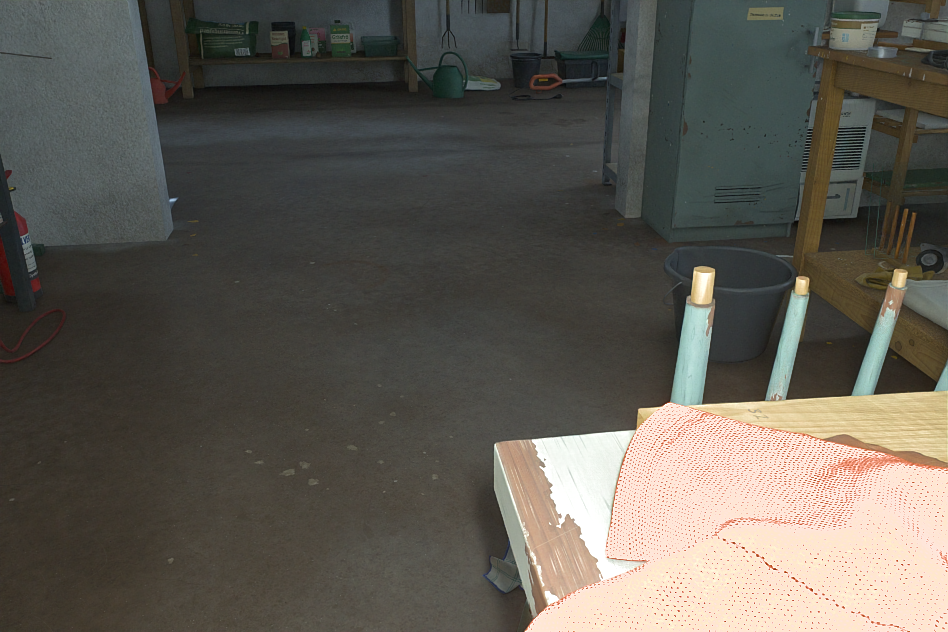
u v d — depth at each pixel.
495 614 1.418
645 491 0.435
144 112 3.073
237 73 6.976
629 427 1.966
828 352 2.318
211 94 6.598
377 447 1.897
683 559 0.364
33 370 2.263
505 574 1.476
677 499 0.414
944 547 0.364
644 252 3.091
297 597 1.460
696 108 2.965
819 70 3.344
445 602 1.445
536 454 0.523
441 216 3.531
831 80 2.086
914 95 1.789
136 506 1.703
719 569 0.359
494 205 3.675
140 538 1.610
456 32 7.074
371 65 7.091
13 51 2.936
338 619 1.411
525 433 1.946
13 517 1.674
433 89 6.370
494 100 6.214
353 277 2.883
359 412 2.041
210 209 3.658
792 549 0.358
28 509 1.697
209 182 4.086
